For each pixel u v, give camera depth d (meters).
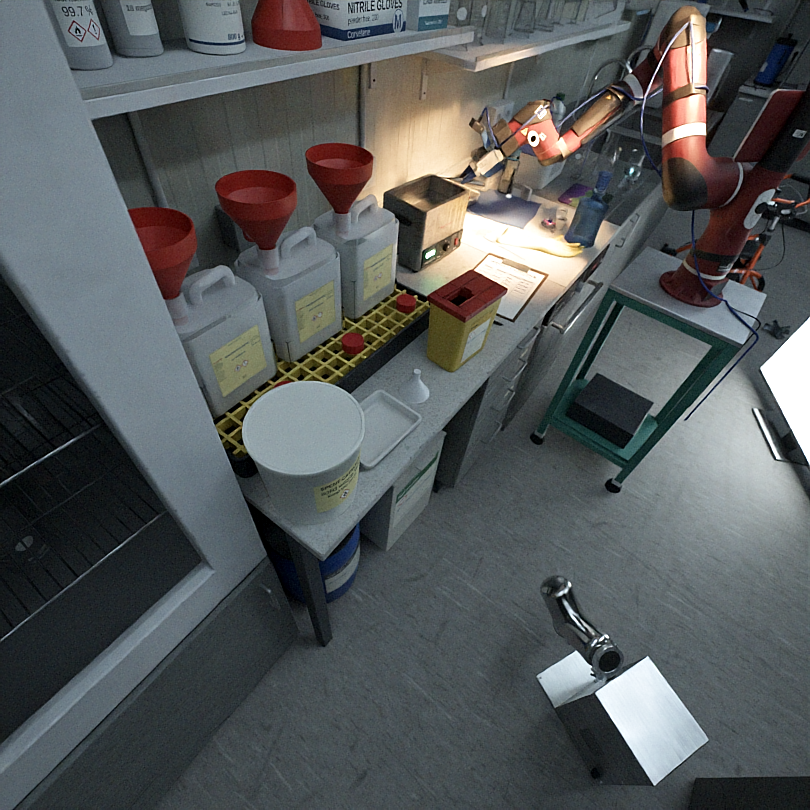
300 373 1.014
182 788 1.243
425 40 1.034
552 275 1.489
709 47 4.109
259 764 1.291
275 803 1.239
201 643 0.904
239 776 1.270
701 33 1.157
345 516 0.847
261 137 1.096
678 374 2.609
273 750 1.315
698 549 1.872
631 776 1.153
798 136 1.115
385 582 1.666
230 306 0.794
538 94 2.231
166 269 0.644
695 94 1.174
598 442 1.922
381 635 1.545
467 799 1.281
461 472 1.777
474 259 1.512
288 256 0.914
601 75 2.833
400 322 1.138
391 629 1.561
